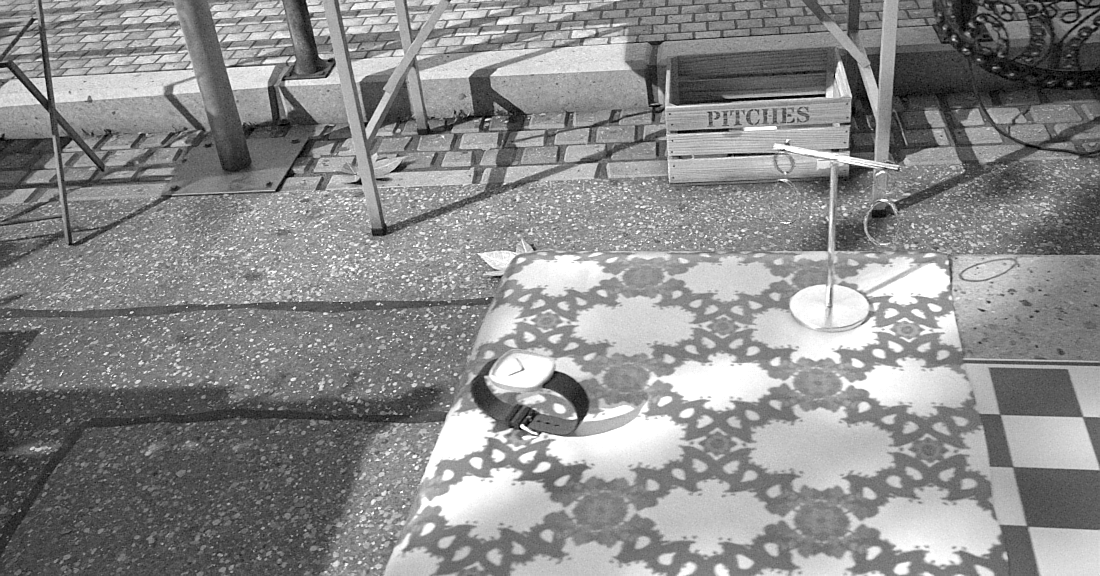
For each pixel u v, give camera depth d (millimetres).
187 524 1801
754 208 2461
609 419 768
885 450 716
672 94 2736
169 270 2484
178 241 2592
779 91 2733
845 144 2475
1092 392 744
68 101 3126
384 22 3358
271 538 1756
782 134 2476
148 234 2635
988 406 743
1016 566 629
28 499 1888
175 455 1948
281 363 2147
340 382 2078
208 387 2105
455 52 3097
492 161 2782
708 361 811
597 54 2978
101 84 3150
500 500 710
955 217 2349
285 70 3139
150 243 2597
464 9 3386
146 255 2551
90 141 3130
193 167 2903
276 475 1879
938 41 2825
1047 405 738
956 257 895
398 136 2973
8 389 2163
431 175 2749
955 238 2282
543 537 682
